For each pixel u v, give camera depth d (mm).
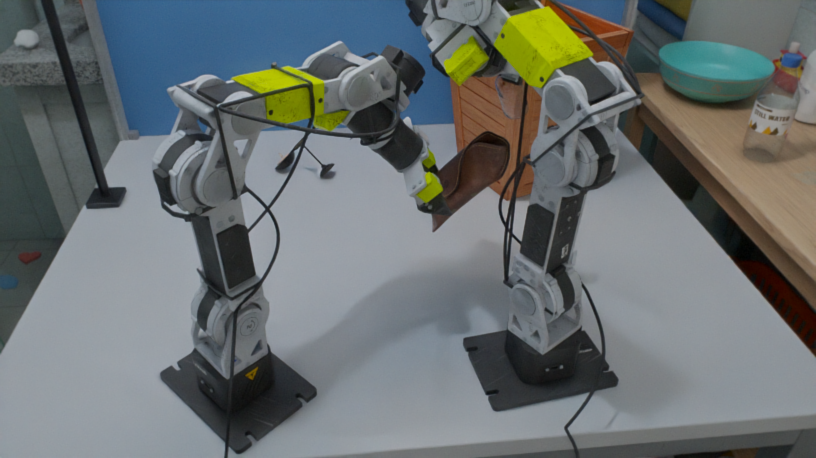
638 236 1141
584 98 626
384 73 752
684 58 1585
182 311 972
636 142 1677
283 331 938
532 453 823
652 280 1040
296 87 663
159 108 1419
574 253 800
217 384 782
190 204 644
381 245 1114
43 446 774
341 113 776
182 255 1087
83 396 837
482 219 1183
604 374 861
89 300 992
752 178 1194
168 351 904
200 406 813
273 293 1008
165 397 836
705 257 1092
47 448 771
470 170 859
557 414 818
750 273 1614
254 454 766
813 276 985
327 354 901
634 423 807
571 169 669
